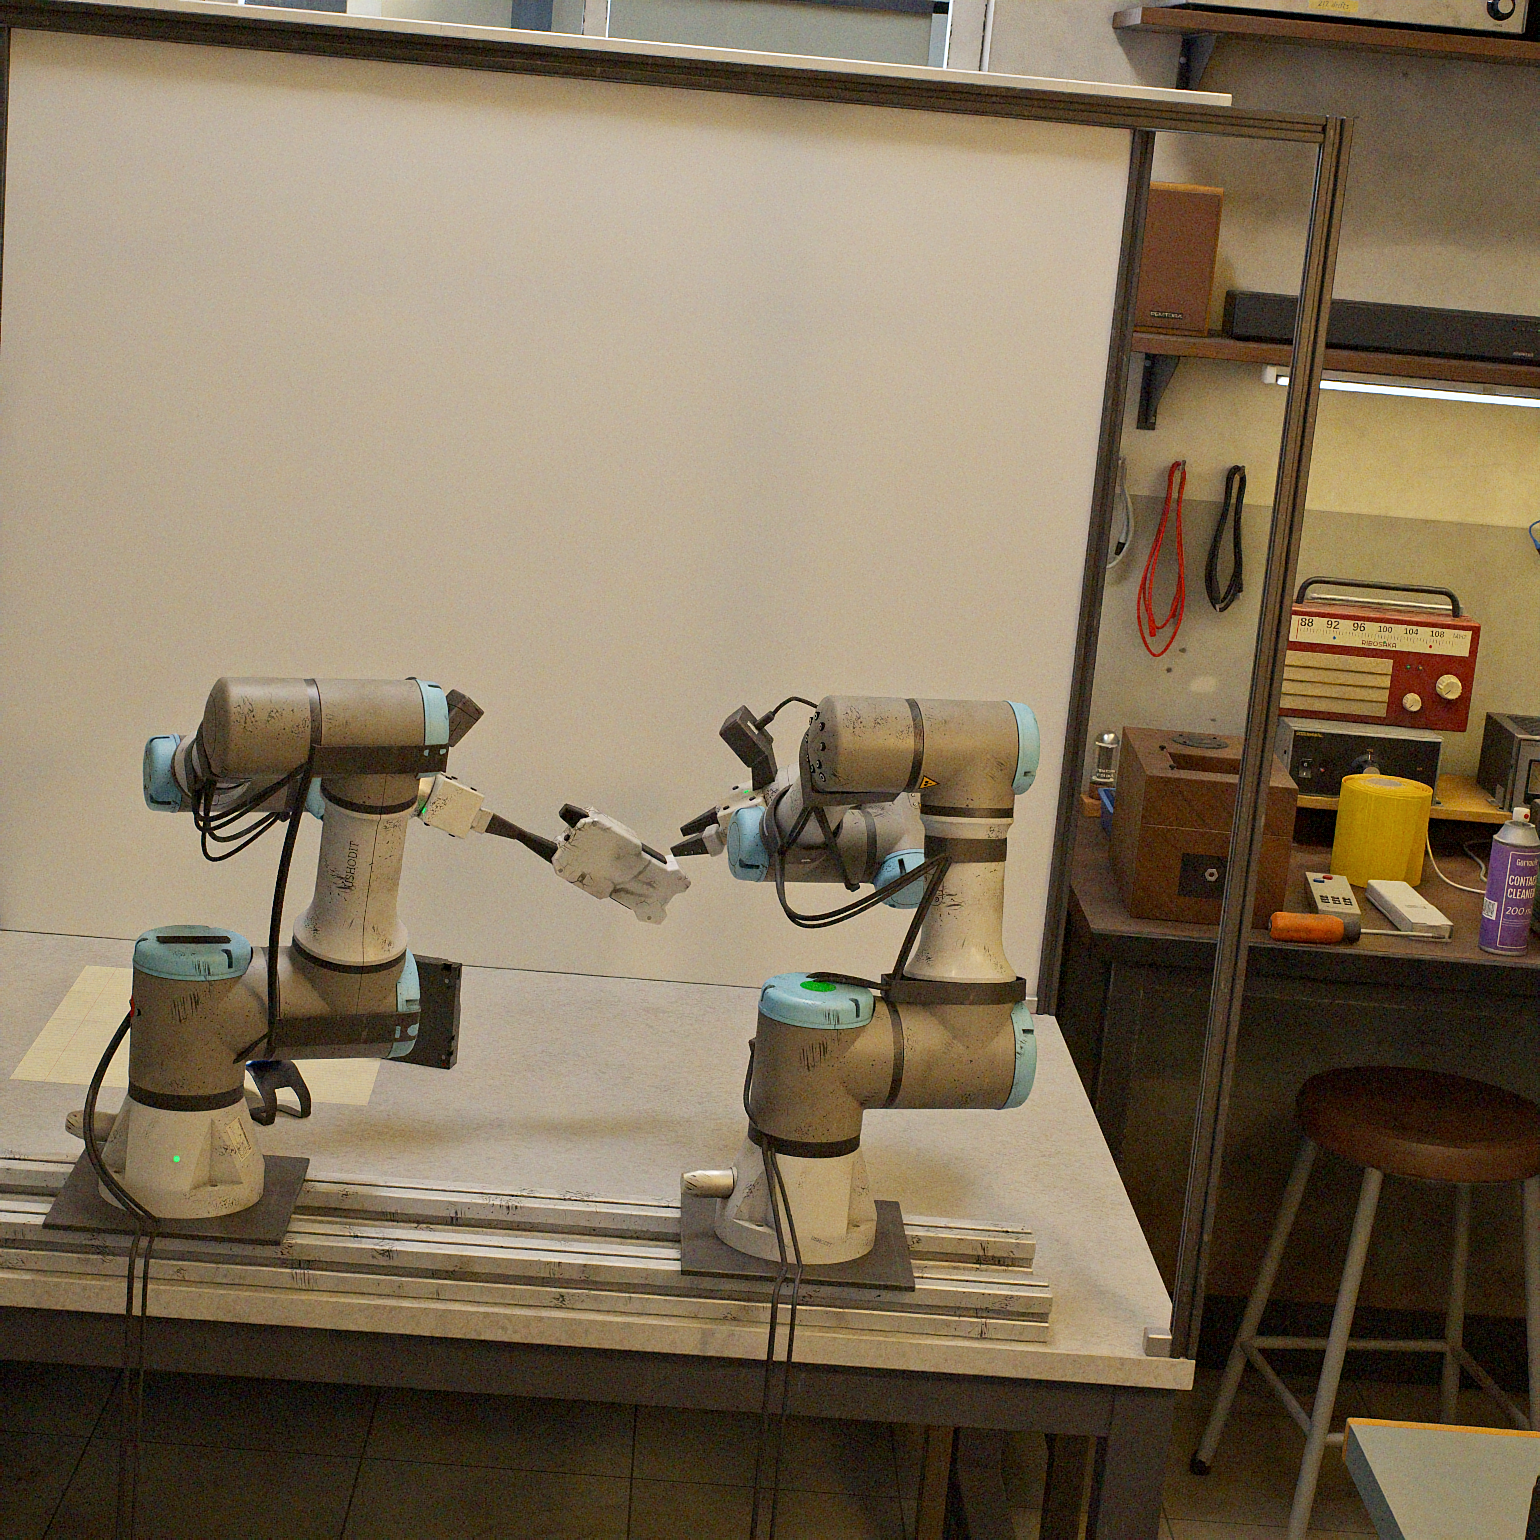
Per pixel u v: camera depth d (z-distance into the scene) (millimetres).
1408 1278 4142
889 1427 3889
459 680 3134
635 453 3087
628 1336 2319
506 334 3057
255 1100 2729
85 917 3178
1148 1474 2368
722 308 3057
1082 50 3776
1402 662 3780
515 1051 2933
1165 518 3877
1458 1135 3481
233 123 3004
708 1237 2373
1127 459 3889
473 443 3080
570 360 3064
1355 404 3878
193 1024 2301
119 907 3177
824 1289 2328
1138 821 3365
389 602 3114
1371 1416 4058
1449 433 3888
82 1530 3429
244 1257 2317
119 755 3141
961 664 3145
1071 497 3109
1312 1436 3505
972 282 3058
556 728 3148
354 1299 2309
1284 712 3796
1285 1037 4063
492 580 3112
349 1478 3614
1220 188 3623
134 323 3044
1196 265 3634
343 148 3012
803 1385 2343
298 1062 2843
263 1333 2321
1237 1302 4146
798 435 3088
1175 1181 4106
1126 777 3514
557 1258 2319
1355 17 3529
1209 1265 4133
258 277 3038
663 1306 2328
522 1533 3516
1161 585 3926
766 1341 2324
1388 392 3626
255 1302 2305
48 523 3086
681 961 3207
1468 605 3938
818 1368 2340
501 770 3156
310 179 3018
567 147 3018
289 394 3064
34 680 3121
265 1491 3562
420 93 3002
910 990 2354
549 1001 3103
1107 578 3923
